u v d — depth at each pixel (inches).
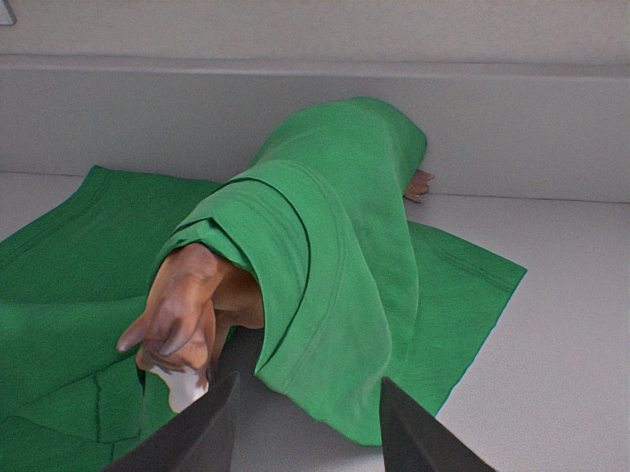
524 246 13.35
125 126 14.57
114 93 13.78
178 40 13.24
